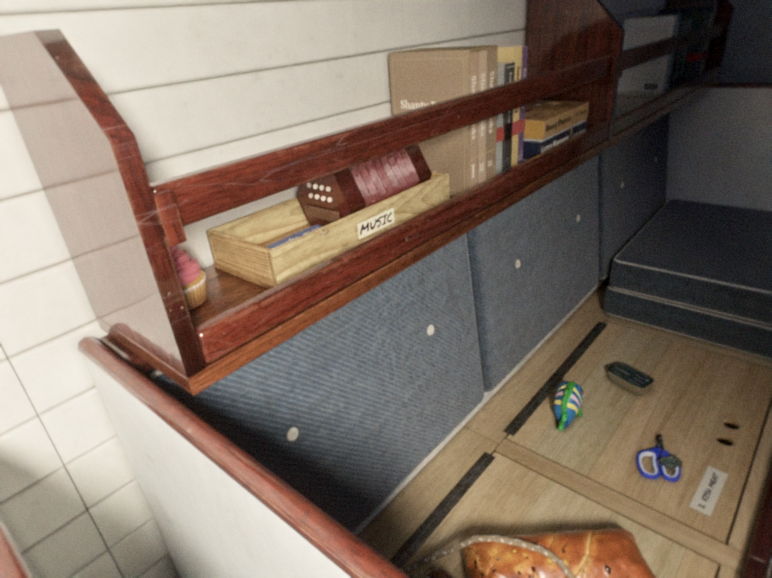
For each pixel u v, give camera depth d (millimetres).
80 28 484
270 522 367
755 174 1737
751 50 2357
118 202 378
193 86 580
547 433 1190
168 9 539
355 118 780
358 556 305
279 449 711
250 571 463
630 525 966
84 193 419
